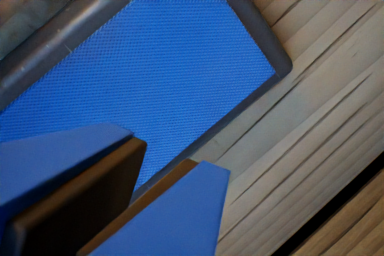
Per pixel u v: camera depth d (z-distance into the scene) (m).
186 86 0.310
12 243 0.079
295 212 0.393
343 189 0.430
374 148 0.393
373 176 0.425
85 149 0.097
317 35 0.342
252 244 0.392
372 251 0.382
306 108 0.361
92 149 0.098
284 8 0.328
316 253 0.395
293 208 0.391
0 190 0.080
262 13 0.324
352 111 0.374
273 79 0.328
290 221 0.395
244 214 0.379
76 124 0.298
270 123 0.357
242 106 0.329
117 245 0.077
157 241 0.080
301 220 0.398
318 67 0.351
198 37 0.301
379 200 0.391
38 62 0.281
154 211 0.087
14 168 0.086
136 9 0.284
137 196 0.330
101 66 0.290
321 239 0.397
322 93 0.360
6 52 0.287
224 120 0.329
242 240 0.388
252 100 0.329
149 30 0.291
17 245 0.079
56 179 0.088
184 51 0.302
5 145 0.091
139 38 0.291
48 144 0.095
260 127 0.355
